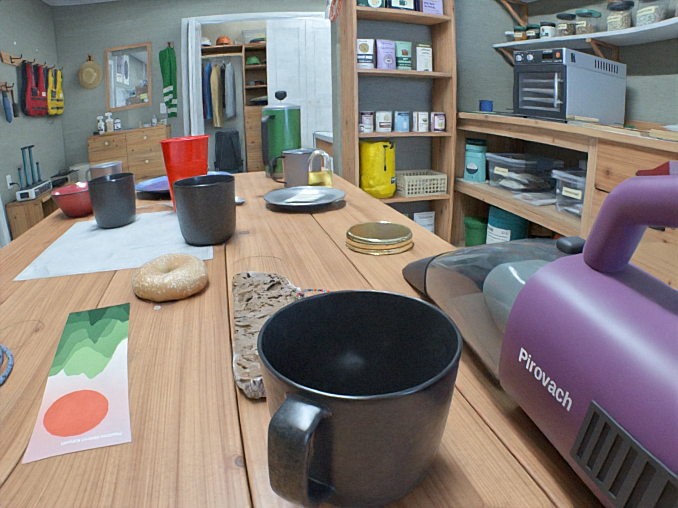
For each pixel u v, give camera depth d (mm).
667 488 108
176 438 217
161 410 240
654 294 162
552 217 1584
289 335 203
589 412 146
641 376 128
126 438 210
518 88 1662
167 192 854
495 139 2401
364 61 1889
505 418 230
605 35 1405
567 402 164
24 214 2688
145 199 862
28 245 574
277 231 604
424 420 148
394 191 2269
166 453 204
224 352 309
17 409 220
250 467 200
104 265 481
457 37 2159
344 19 1871
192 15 3924
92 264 485
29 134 3062
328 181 841
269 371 151
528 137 1645
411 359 213
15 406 222
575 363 162
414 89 2201
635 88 1532
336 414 139
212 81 4465
